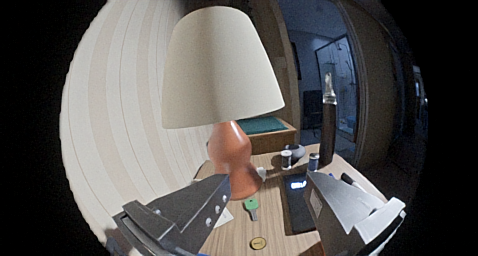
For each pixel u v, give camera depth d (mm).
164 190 174
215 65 109
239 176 213
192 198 59
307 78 2338
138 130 142
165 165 201
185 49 107
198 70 108
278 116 750
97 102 55
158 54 186
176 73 112
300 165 285
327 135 240
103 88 63
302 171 259
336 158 264
